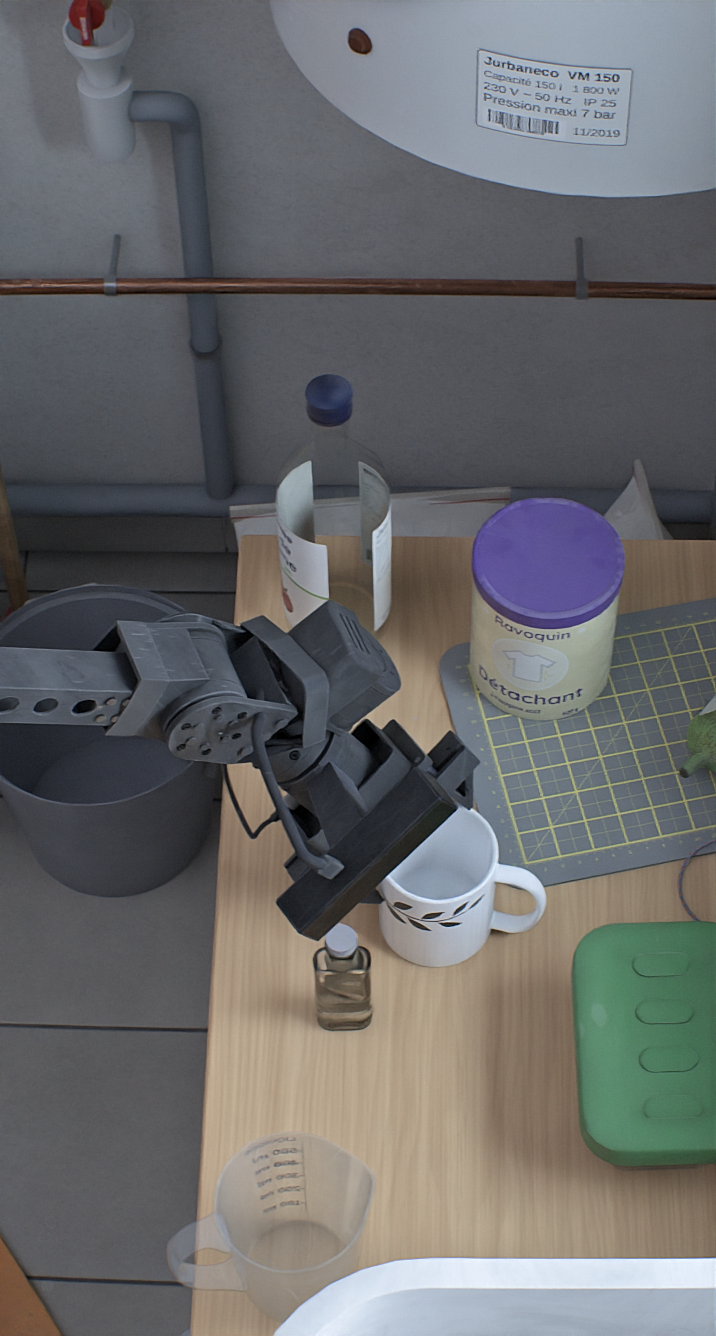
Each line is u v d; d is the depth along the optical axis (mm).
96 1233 2498
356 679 1499
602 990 1563
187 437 2835
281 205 2509
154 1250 2487
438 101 1692
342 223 2530
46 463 2881
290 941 1683
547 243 2546
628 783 1748
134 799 2500
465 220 2521
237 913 1696
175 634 1472
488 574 1691
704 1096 1522
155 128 2418
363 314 2649
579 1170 1580
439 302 2629
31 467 2888
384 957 1674
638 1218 1559
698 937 1584
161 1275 2471
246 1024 1646
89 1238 2495
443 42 1643
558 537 1709
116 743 2846
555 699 1757
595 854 1715
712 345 2673
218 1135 1599
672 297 2490
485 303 2628
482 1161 1585
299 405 2782
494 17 1603
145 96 2280
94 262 2587
